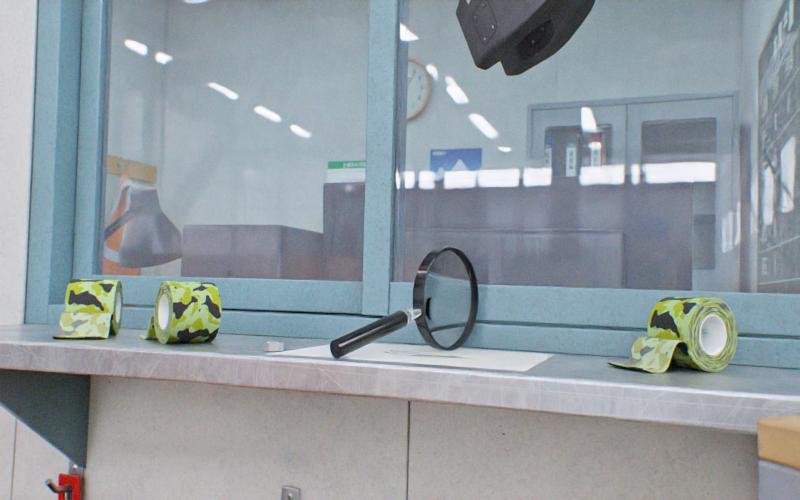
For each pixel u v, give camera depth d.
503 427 0.742
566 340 0.730
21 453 0.962
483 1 0.648
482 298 0.768
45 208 0.976
